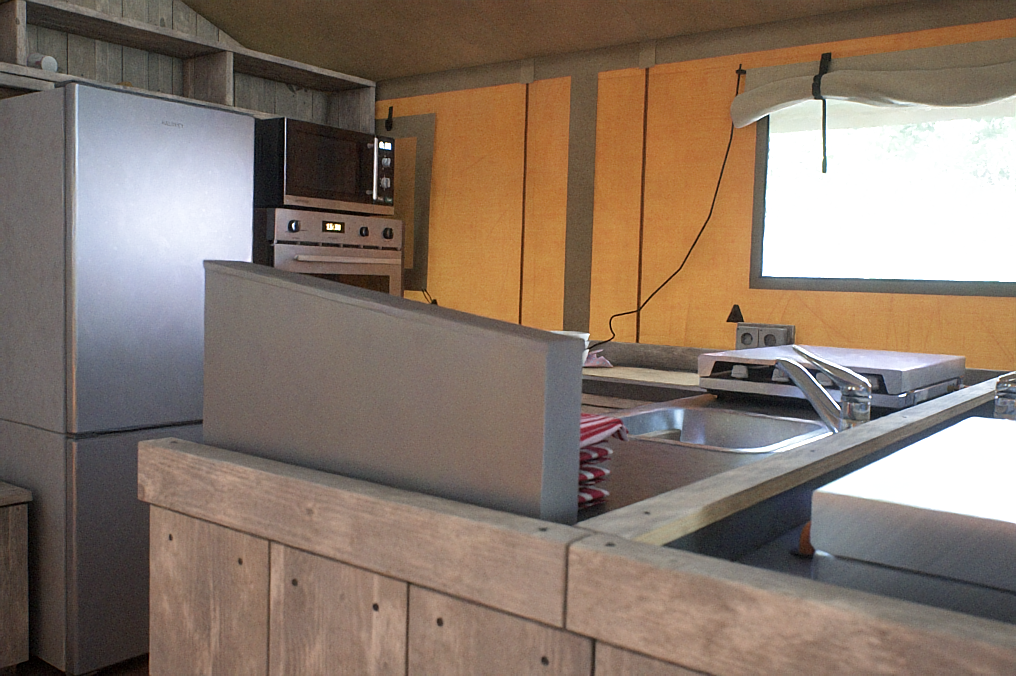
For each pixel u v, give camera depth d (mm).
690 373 2792
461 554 787
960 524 704
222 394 1088
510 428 830
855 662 588
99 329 2595
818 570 773
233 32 3589
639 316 3172
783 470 1028
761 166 2886
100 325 2596
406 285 3803
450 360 870
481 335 845
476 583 778
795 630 612
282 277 1021
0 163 2770
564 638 728
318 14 3406
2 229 2778
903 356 2327
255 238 3118
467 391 859
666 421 1995
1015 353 2476
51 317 2616
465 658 792
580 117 3282
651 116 3115
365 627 867
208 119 2826
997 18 2474
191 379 2838
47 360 2639
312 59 3750
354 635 876
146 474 1079
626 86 3169
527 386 816
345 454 963
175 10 3407
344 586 882
